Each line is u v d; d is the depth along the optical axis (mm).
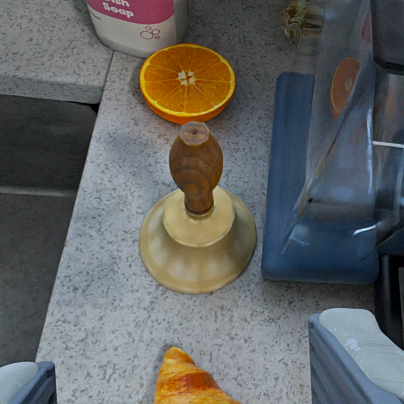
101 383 274
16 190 502
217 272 310
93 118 383
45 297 465
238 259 321
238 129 381
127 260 310
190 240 276
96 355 280
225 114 384
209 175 213
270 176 343
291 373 307
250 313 317
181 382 266
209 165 208
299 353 314
